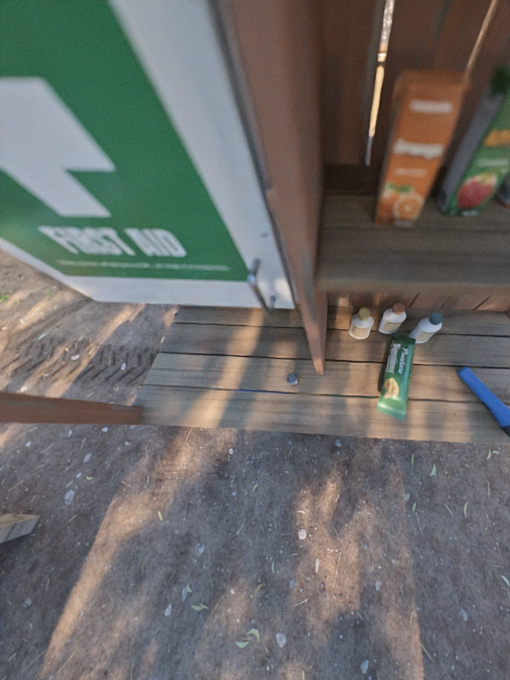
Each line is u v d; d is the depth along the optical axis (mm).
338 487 1096
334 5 203
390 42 220
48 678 808
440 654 827
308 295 228
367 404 536
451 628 859
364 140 296
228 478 1120
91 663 824
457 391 550
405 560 959
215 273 300
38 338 1564
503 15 203
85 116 149
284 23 76
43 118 151
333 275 206
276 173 119
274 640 848
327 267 211
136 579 937
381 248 225
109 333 1577
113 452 1187
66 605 901
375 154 311
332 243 230
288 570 946
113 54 123
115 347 1518
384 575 936
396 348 552
